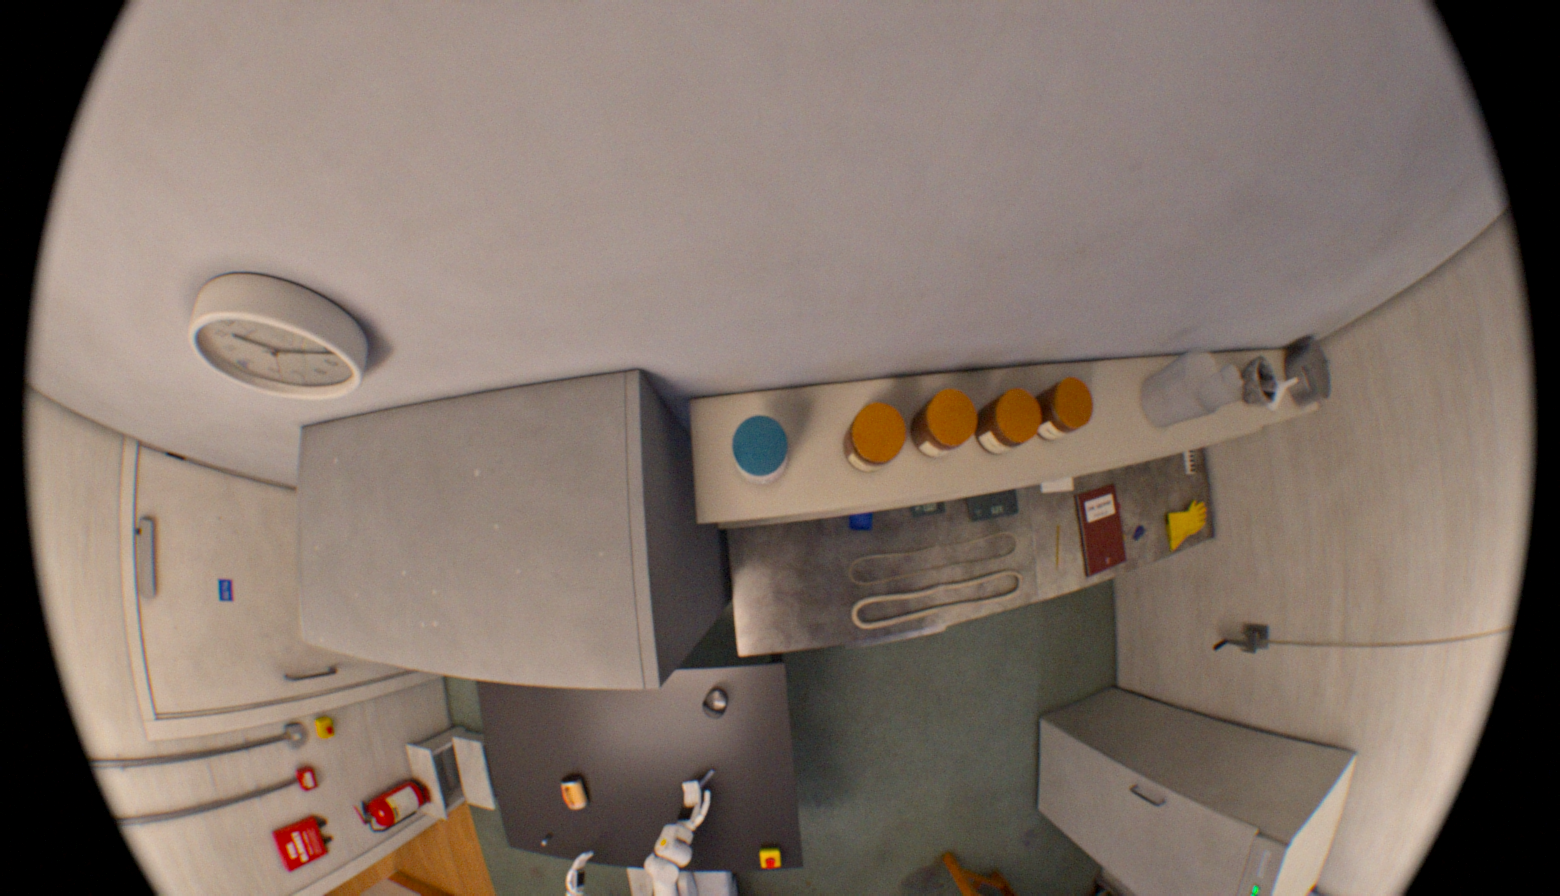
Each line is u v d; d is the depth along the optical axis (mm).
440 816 1576
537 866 1949
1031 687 2244
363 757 1337
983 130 323
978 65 261
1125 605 2221
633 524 679
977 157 354
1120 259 516
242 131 139
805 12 225
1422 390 399
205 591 700
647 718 1497
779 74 270
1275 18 127
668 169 344
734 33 235
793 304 596
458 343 549
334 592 632
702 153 334
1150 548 1535
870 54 257
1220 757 1044
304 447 693
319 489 675
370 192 267
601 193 356
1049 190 392
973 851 2016
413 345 524
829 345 739
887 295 595
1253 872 487
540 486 689
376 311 425
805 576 1529
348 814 1074
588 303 523
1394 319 508
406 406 715
